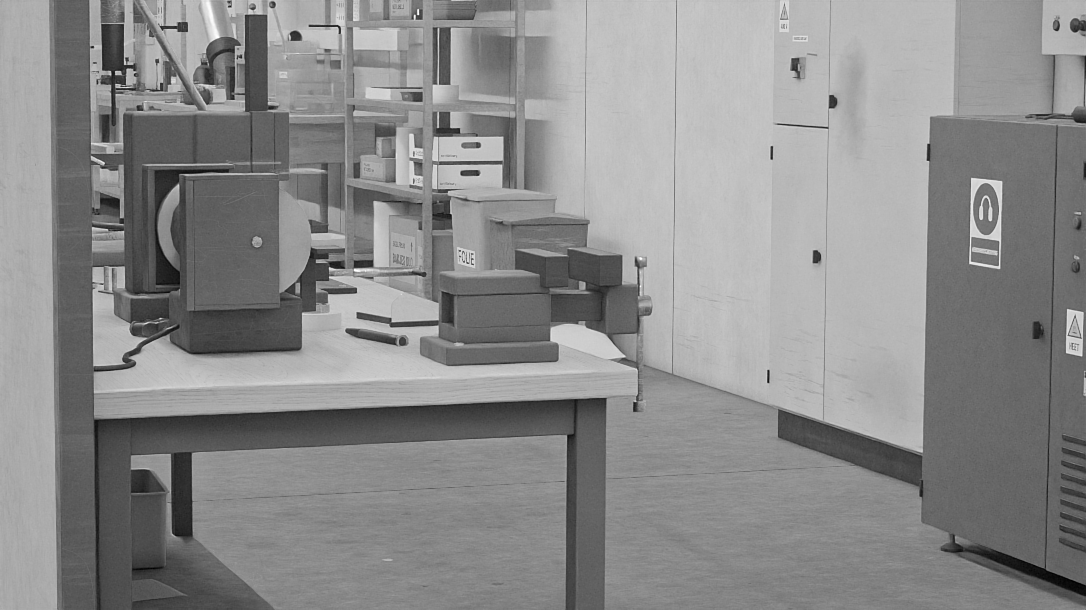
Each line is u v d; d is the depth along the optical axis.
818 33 7.971
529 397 3.179
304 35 14.478
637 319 3.336
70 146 2.913
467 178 11.183
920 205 7.375
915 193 7.402
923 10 7.324
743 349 9.357
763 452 8.118
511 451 8.109
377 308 3.919
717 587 6.118
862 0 7.682
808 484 7.540
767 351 9.160
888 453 7.686
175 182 3.524
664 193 10.025
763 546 6.615
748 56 9.242
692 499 7.284
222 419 3.092
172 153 3.704
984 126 6.241
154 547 5.306
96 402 3.002
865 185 7.699
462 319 3.256
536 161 11.418
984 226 6.255
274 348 3.376
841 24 7.819
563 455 8.038
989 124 6.218
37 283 3.107
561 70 11.082
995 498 6.242
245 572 6.257
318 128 12.855
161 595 5.057
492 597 5.995
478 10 12.127
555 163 11.186
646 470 7.768
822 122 7.962
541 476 7.651
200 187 3.245
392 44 12.835
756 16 9.167
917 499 7.303
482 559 6.430
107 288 4.137
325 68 14.174
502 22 11.130
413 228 11.495
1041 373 6.022
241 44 15.272
